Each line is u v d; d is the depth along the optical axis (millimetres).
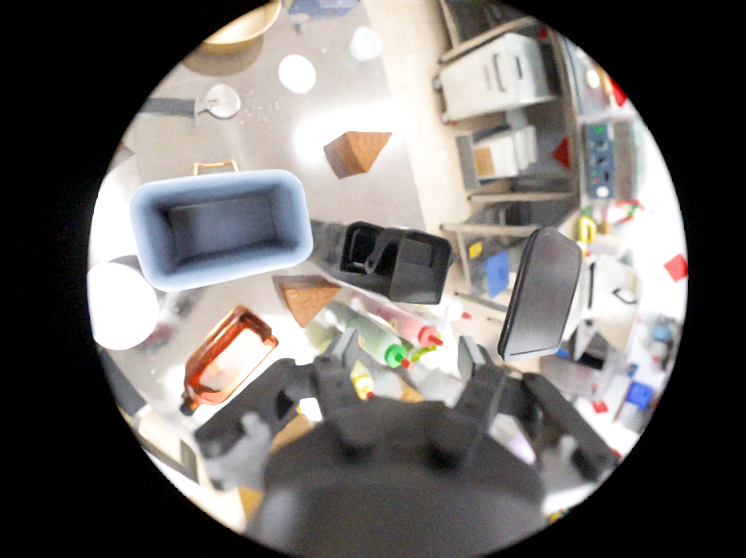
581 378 3037
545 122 1878
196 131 371
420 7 1447
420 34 1496
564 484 65
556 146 1905
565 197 1415
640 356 2862
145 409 952
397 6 1363
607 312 1317
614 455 65
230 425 79
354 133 453
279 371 113
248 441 81
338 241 550
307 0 402
